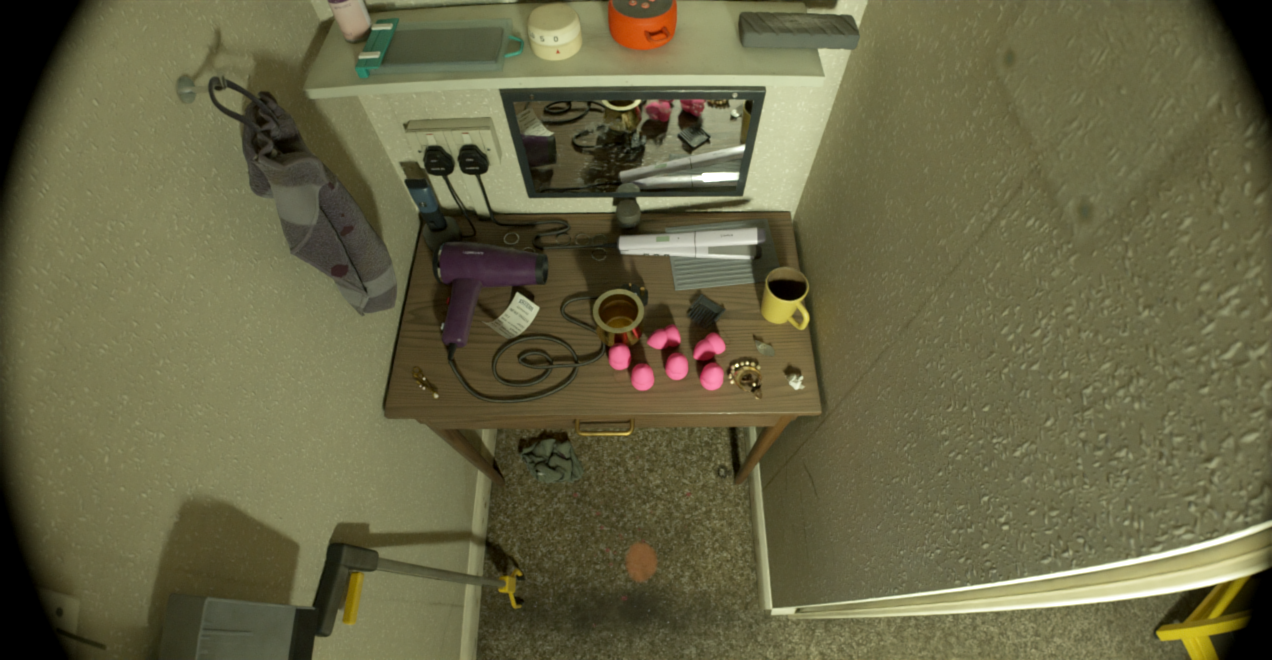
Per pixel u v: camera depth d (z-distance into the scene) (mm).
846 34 694
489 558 1562
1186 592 1481
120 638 422
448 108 929
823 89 903
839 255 919
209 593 550
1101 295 370
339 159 846
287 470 710
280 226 700
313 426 776
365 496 924
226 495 590
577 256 1123
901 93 676
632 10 677
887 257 736
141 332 478
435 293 1085
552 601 1513
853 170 849
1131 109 331
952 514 574
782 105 934
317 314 791
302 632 612
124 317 458
